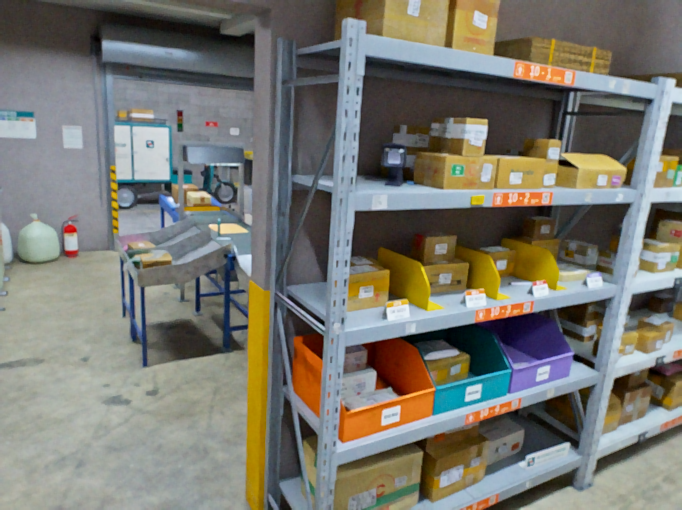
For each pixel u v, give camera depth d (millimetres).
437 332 2513
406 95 2175
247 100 12332
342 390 2038
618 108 2914
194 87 11625
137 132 9282
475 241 2593
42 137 6018
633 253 2405
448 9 1673
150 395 3301
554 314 2830
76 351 3834
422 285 1897
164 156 9616
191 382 3496
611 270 2591
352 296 1818
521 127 2563
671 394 3100
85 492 2428
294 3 1841
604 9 2660
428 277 2072
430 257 2109
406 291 1983
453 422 2042
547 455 2540
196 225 4676
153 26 6322
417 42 1618
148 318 4541
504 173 1922
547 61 1916
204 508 2377
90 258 6259
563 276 2384
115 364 3676
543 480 2488
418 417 1987
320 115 1997
